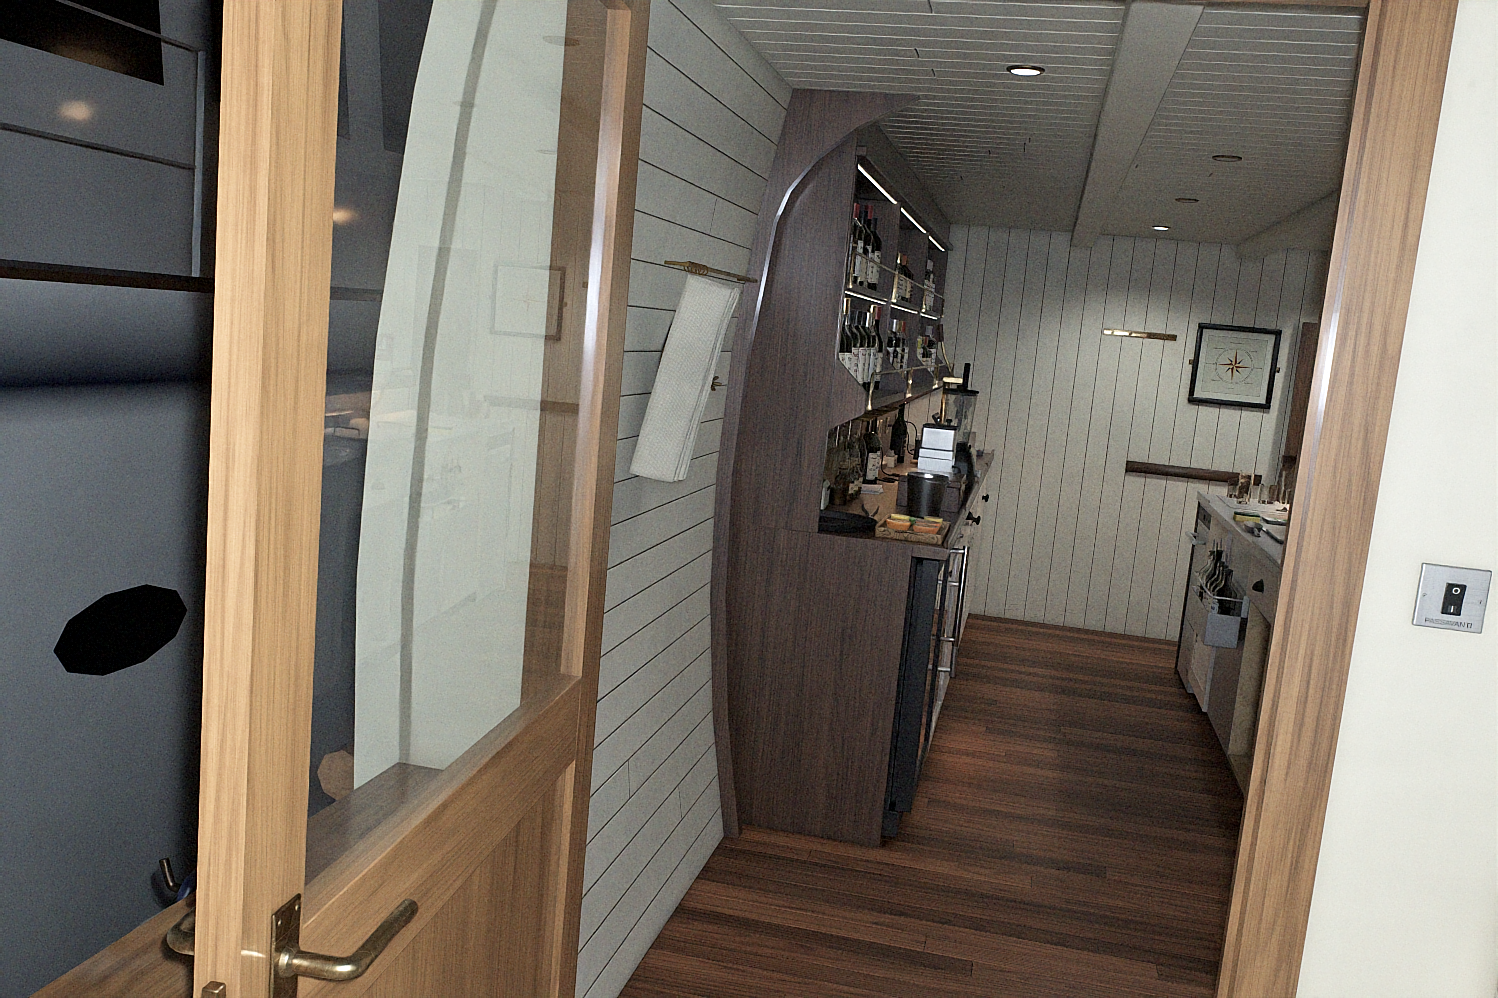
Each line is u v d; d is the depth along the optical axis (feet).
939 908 11.330
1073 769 15.453
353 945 3.609
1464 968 5.406
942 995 9.827
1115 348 22.734
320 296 3.003
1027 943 10.817
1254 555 14.900
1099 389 22.879
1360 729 5.381
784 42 9.663
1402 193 5.064
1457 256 5.084
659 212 8.889
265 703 2.961
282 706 3.043
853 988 9.816
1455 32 4.990
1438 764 5.330
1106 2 7.746
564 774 5.802
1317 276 21.867
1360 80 5.161
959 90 10.863
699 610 11.839
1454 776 5.322
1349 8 7.401
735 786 12.458
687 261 9.047
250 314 2.769
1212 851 13.253
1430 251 5.103
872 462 16.265
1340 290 5.200
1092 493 23.125
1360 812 5.421
